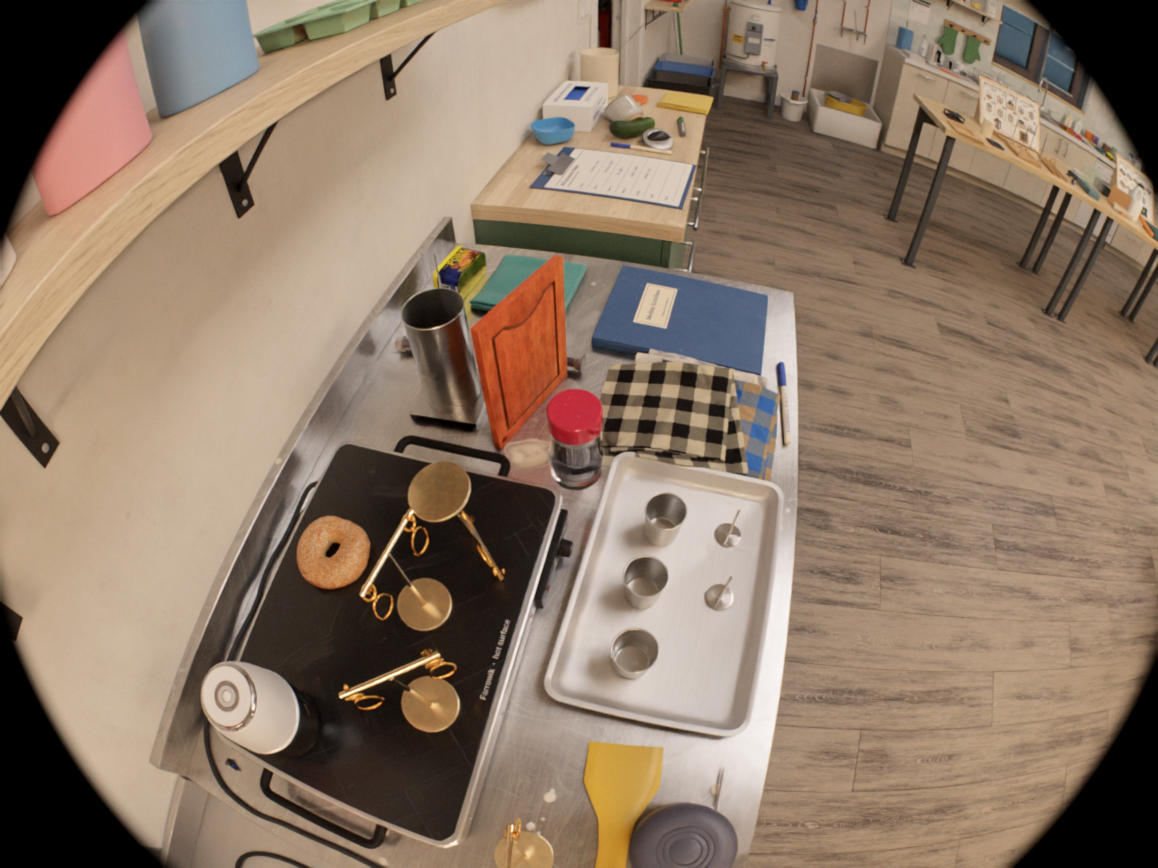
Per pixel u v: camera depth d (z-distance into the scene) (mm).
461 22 783
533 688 531
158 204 186
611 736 499
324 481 629
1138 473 1692
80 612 311
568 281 904
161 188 184
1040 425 1884
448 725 458
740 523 648
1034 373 2087
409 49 671
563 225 1065
